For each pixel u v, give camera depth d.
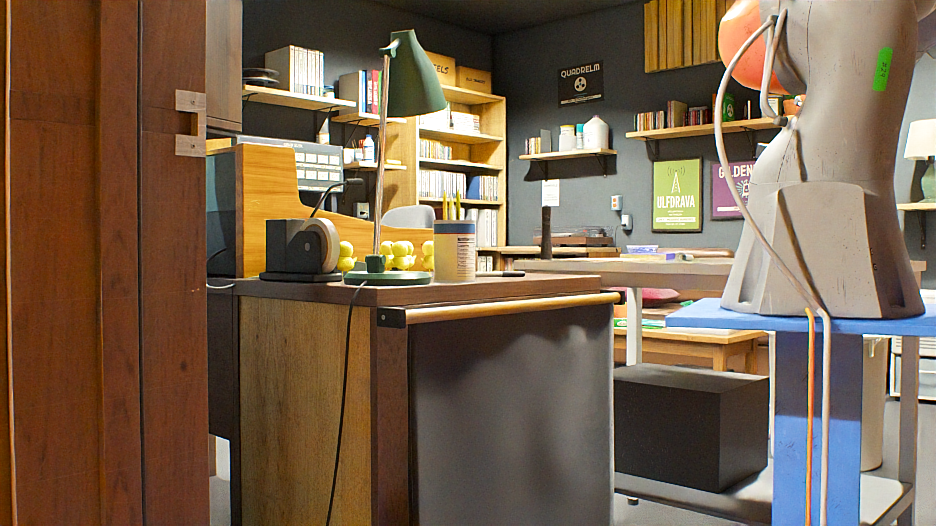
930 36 1.231
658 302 4.545
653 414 1.954
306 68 4.739
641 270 1.787
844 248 0.840
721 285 1.667
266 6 4.852
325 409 1.332
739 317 0.877
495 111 5.998
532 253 5.606
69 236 0.746
